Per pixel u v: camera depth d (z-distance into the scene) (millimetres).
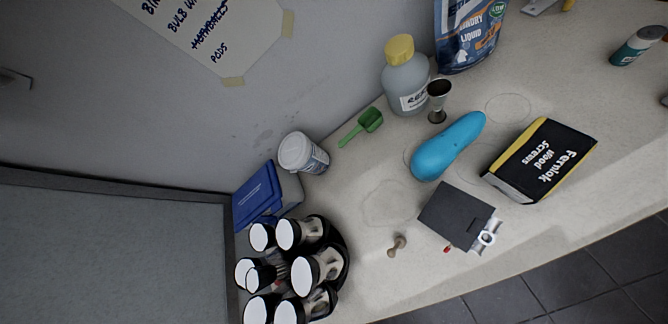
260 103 325
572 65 234
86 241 251
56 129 221
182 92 256
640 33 170
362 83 381
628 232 550
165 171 367
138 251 297
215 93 277
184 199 413
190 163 377
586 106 214
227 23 211
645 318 469
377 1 256
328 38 275
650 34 165
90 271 238
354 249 335
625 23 208
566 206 199
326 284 285
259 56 257
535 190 189
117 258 270
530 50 271
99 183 299
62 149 244
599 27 225
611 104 199
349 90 384
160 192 378
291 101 349
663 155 161
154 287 288
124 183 347
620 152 183
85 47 174
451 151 239
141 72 215
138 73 214
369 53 326
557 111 231
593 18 232
